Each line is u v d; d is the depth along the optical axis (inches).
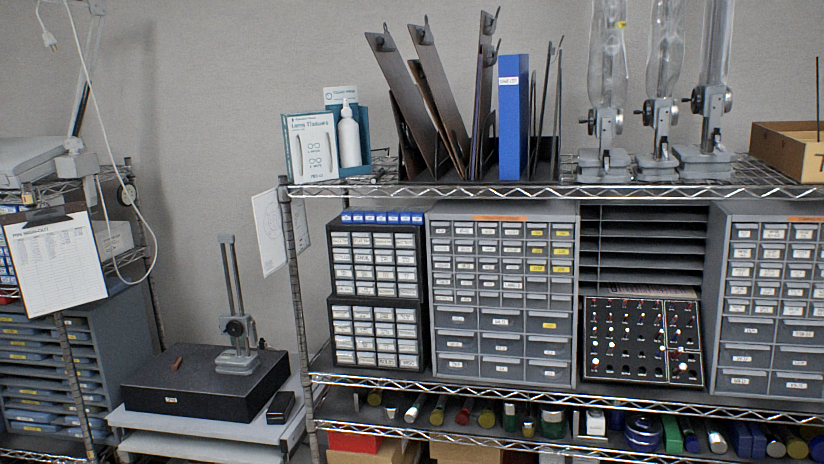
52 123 93.89
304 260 90.10
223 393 72.40
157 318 90.40
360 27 77.94
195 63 85.05
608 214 64.24
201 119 87.40
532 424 62.06
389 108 80.15
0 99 94.95
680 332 59.65
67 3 71.50
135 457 86.62
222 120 86.63
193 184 90.92
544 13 72.13
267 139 85.78
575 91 73.86
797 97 68.28
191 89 86.38
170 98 87.62
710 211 58.06
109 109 90.66
